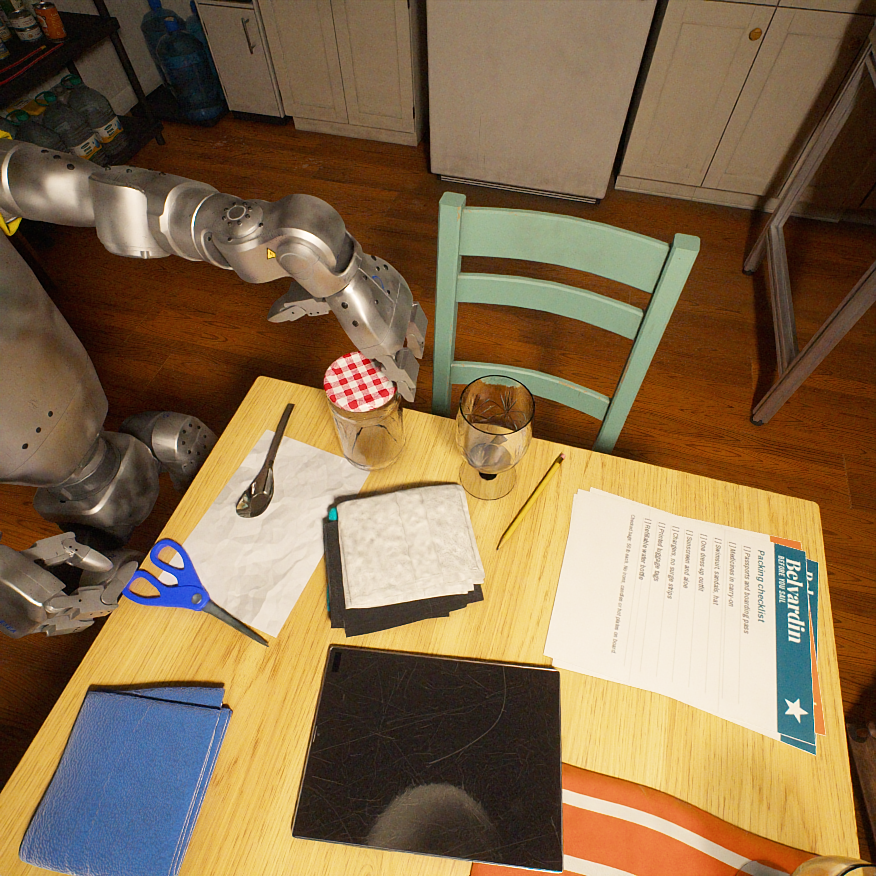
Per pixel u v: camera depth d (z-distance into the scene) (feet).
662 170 7.185
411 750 1.691
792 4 5.482
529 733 1.710
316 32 7.420
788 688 1.810
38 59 6.470
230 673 1.856
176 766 1.639
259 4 7.304
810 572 2.039
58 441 1.885
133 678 1.849
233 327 6.289
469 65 6.274
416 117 8.088
